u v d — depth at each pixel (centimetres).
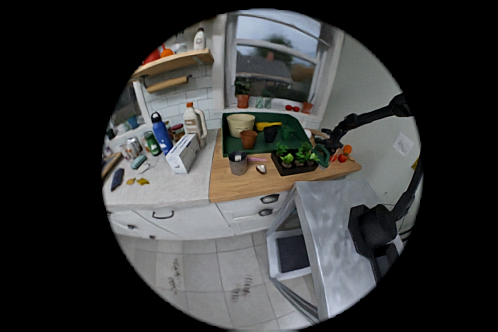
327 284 12.3
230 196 33.1
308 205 28.2
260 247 90.2
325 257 17.2
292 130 63.5
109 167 26.7
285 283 63.4
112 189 19.0
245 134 52.9
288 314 38.8
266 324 31.4
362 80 38.3
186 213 40.7
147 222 37.3
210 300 43.3
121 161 34.7
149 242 63.0
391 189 80.0
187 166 36.3
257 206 50.9
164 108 46.2
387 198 85.5
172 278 47.1
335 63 48.1
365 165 55.7
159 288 33.1
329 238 20.7
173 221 43.8
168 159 29.8
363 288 8.7
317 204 28.5
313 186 33.9
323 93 70.7
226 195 32.5
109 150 33.0
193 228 56.5
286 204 44.2
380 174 44.2
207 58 31.4
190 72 38.3
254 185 36.8
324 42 36.1
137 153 38.0
